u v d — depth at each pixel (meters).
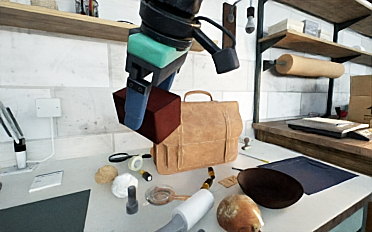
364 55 1.562
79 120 0.769
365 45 2.053
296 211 0.429
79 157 0.773
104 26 0.631
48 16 0.551
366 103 1.144
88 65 0.767
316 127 0.911
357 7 1.344
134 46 0.140
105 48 0.791
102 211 0.423
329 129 0.858
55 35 0.704
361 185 0.554
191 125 0.601
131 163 0.624
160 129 0.202
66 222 0.381
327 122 0.963
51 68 0.707
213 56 0.147
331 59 1.708
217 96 1.112
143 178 0.588
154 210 0.428
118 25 0.632
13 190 0.510
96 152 0.814
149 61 0.144
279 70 1.244
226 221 0.354
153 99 0.204
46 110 0.689
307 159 0.767
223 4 1.055
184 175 0.612
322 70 1.332
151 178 0.574
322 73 1.362
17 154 0.630
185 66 0.987
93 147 0.806
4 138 0.661
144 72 0.154
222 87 1.124
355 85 1.182
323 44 1.229
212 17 1.037
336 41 1.667
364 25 1.691
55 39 0.704
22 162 0.639
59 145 0.744
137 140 0.899
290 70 1.177
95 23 0.604
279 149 0.907
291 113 1.500
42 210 0.419
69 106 0.747
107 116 0.821
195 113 0.627
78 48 0.743
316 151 0.918
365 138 0.791
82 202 0.451
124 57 0.831
